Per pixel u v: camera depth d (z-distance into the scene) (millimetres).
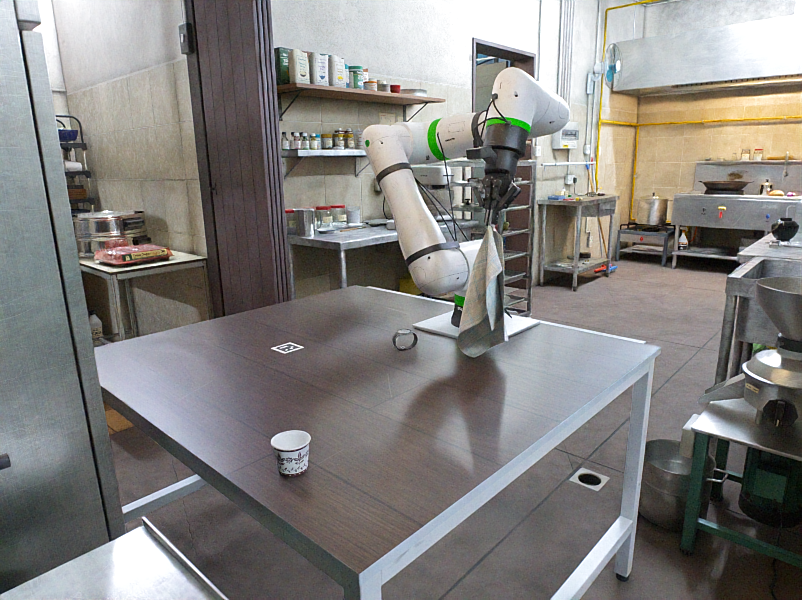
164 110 2943
